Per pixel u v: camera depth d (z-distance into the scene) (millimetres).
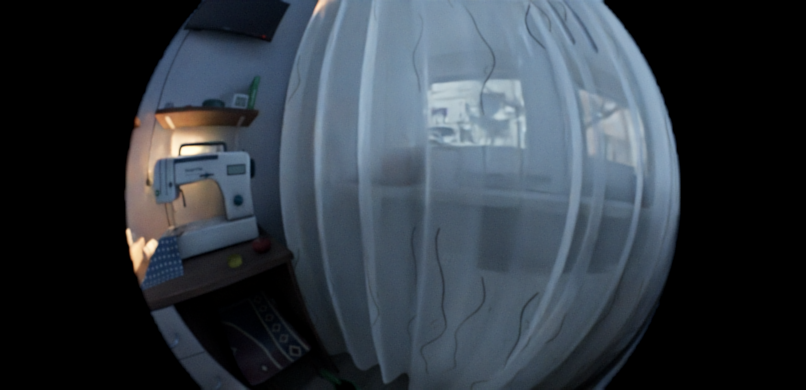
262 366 173
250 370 134
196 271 149
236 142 468
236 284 440
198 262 179
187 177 183
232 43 249
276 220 704
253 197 584
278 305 610
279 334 319
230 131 431
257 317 352
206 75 213
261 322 339
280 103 634
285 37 498
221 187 300
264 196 639
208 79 234
